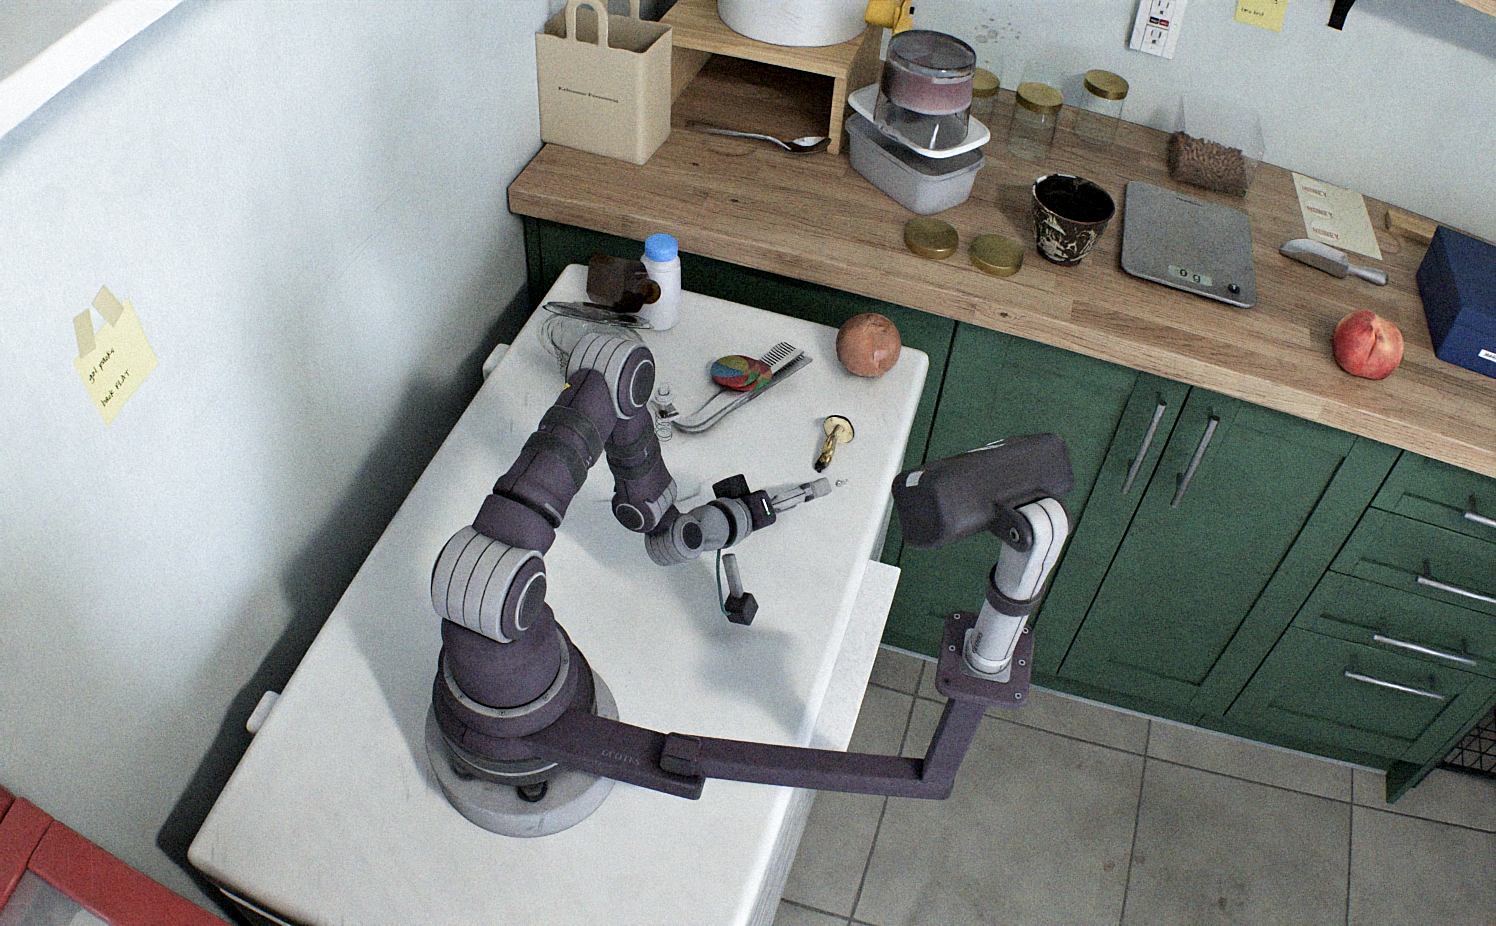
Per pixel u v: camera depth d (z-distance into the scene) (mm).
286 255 1005
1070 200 1384
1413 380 1272
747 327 1348
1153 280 1343
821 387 1283
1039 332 1318
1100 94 1528
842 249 1368
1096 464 1495
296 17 904
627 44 1458
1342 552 1437
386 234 1181
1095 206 1365
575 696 851
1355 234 1497
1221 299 1325
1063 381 1417
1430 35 1368
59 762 810
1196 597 1608
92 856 487
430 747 890
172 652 960
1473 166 1474
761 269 1391
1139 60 1587
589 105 1437
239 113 871
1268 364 1271
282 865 844
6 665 729
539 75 1431
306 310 1066
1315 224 1501
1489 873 1683
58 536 772
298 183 990
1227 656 1665
